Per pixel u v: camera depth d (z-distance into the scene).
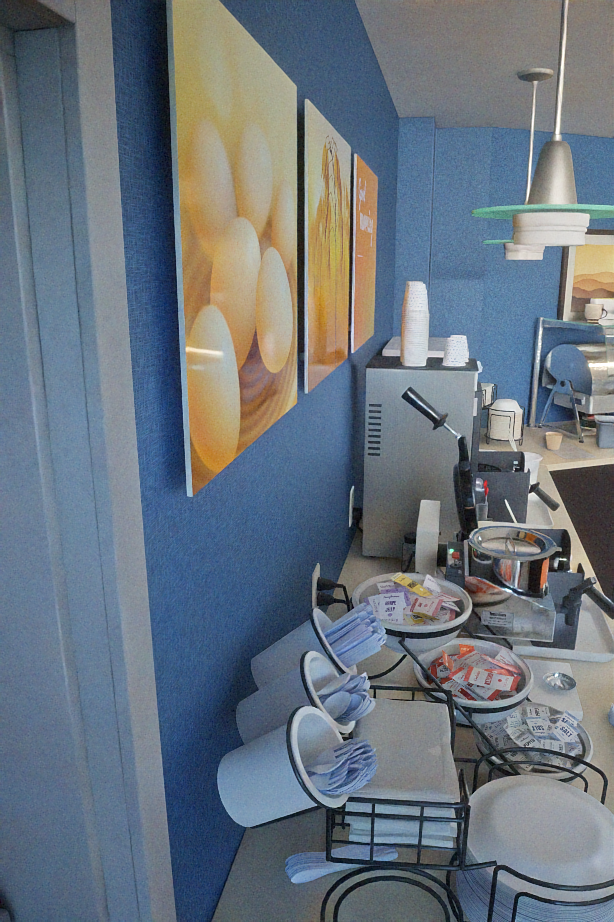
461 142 3.317
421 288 1.841
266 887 0.962
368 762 0.745
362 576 1.948
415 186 3.157
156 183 0.630
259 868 0.994
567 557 1.707
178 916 0.790
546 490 2.681
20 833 0.654
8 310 0.504
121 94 0.553
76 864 0.650
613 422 3.232
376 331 2.600
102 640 0.588
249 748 0.773
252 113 0.818
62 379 0.528
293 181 1.044
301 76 1.172
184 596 0.762
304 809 0.750
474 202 3.381
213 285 0.722
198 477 0.711
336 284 1.487
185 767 0.792
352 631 0.962
